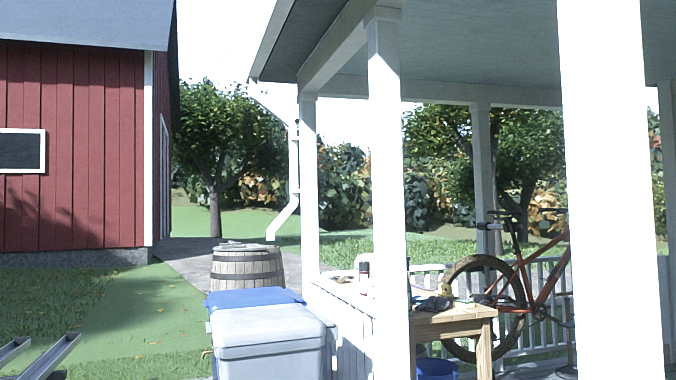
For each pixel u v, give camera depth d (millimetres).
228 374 1810
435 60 3154
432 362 2452
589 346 897
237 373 1820
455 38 2755
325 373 2963
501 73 3502
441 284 2490
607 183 855
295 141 3392
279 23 2446
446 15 2424
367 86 3463
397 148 1932
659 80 3822
